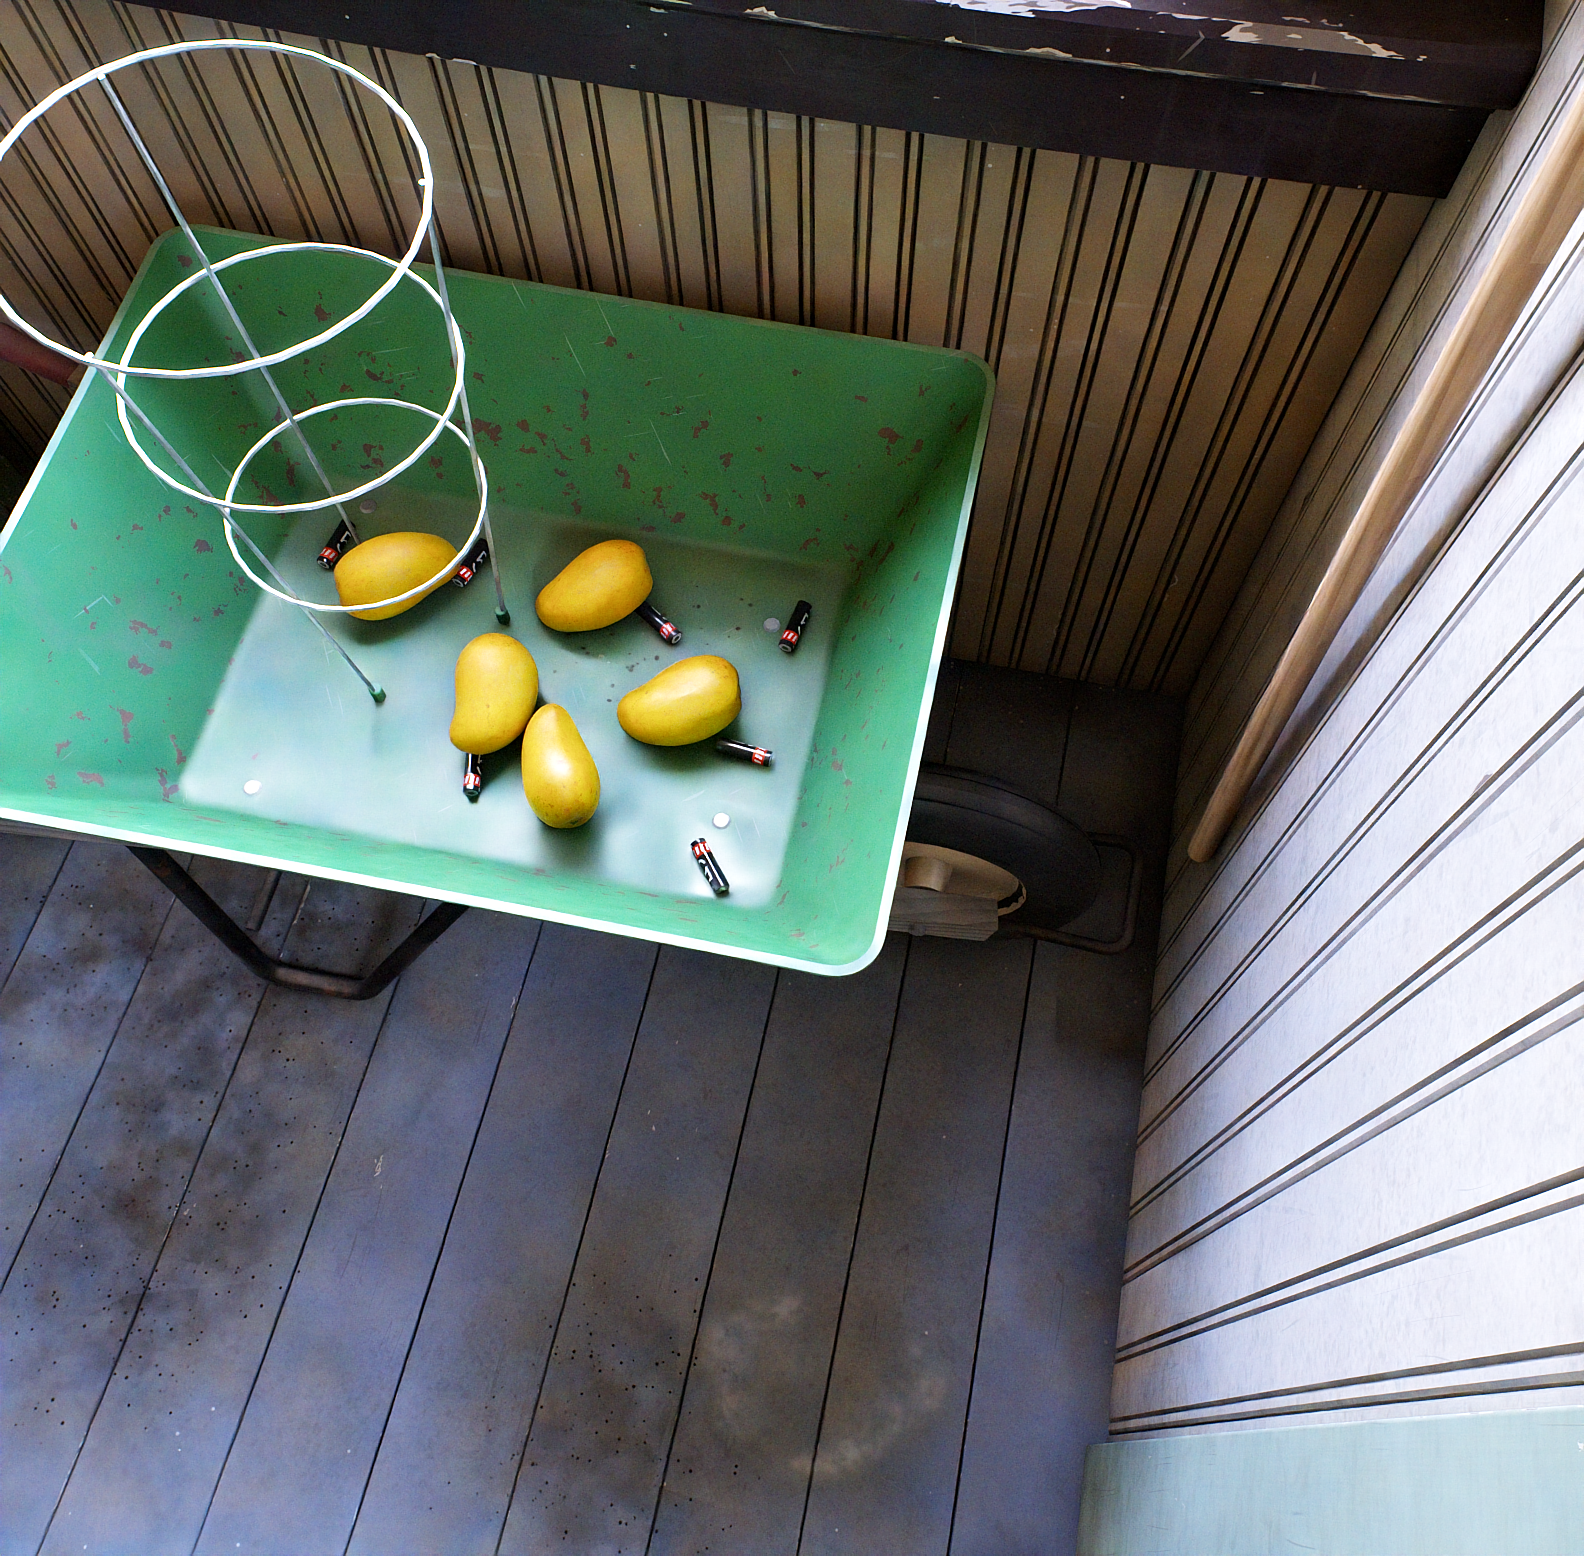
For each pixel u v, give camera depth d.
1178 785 1.709
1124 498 1.451
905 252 1.223
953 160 1.131
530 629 1.351
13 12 1.208
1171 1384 1.201
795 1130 1.558
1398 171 1.044
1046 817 1.371
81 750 1.209
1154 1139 1.453
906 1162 1.544
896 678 1.161
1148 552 1.523
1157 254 1.173
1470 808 0.764
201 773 1.293
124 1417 1.454
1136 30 0.940
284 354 0.848
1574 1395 0.557
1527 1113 0.633
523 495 1.395
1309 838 1.070
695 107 1.138
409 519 1.403
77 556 1.209
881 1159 1.545
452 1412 1.451
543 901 1.066
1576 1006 0.607
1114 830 1.699
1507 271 0.731
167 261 1.290
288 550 1.388
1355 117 1.013
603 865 1.253
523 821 1.271
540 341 1.293
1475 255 0.956
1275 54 0.937
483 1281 1.499
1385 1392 0.741
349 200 1.307
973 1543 1.401
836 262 1.248
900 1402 1.450
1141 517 1.475
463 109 1.189
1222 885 1.348
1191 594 1.578
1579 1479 0.506
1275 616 1.348
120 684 1.240
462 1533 1.408
